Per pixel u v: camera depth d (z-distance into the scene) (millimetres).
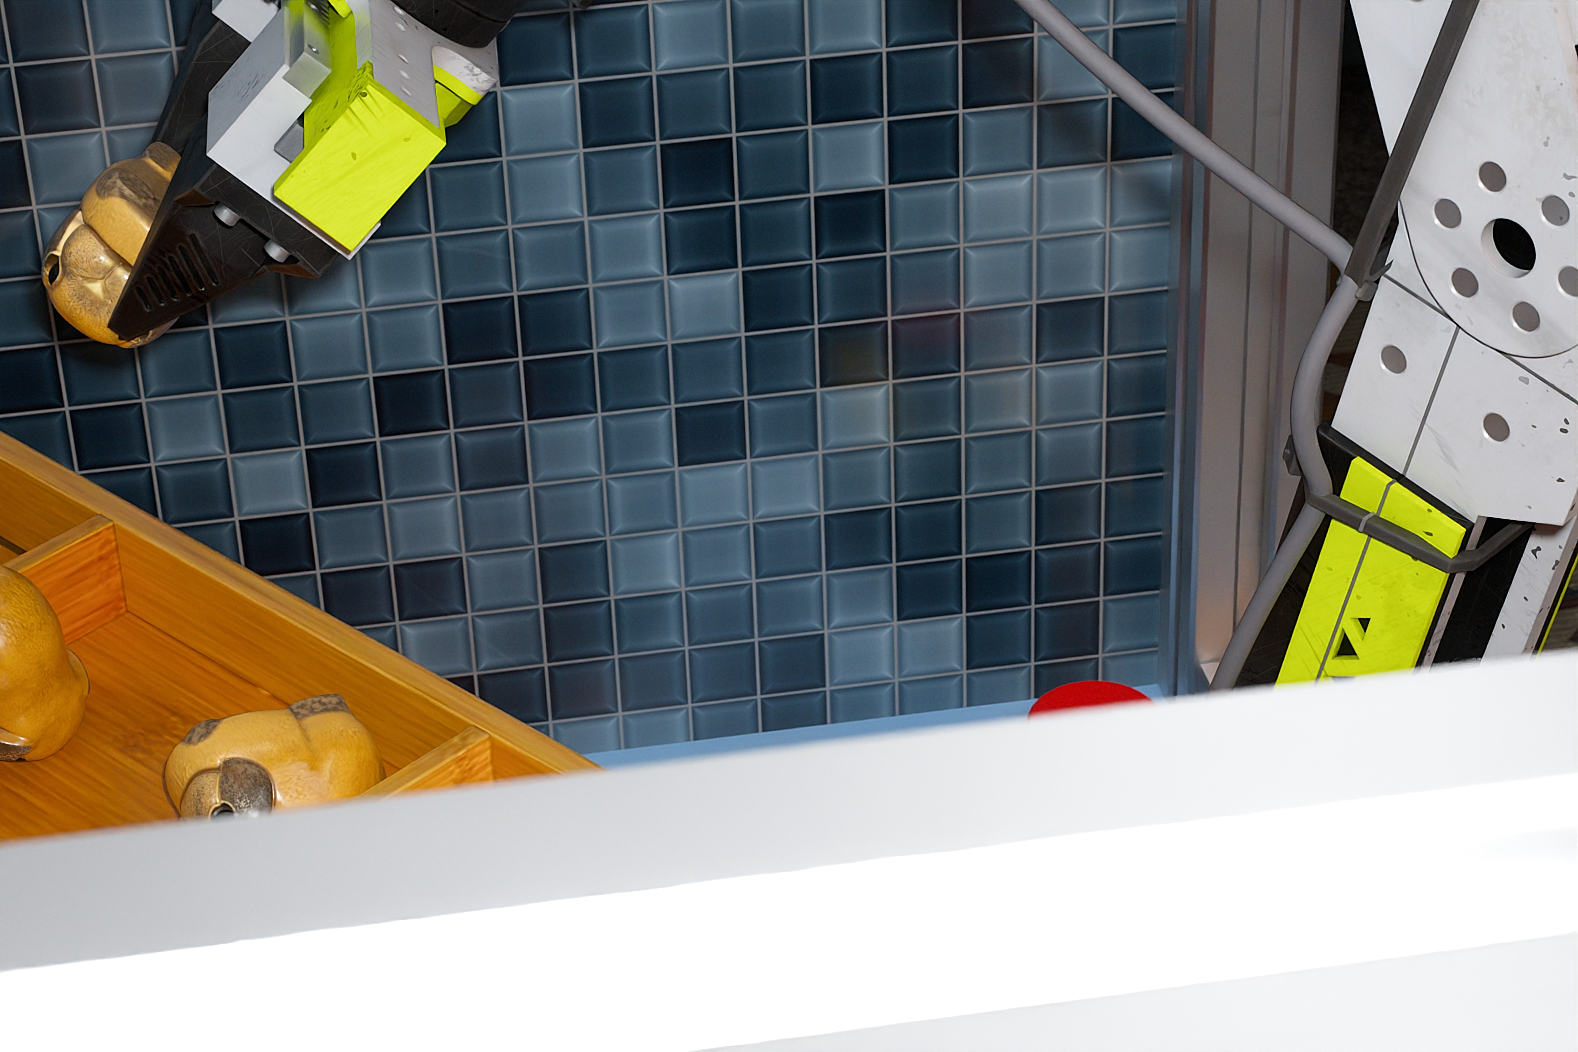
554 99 1097
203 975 206
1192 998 200
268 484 1151
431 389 1143
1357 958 202
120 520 1018
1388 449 747
